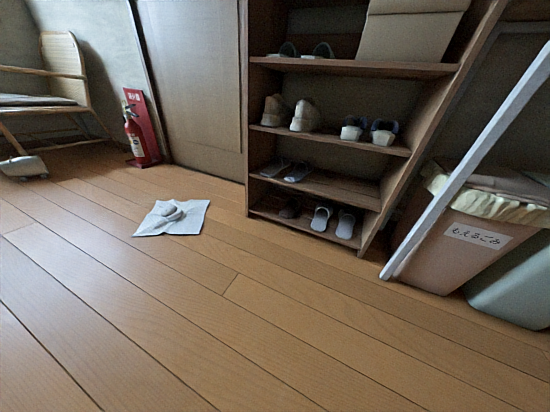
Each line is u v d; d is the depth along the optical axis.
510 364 0.488
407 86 0.657
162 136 1.327
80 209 0.884
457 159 0.636
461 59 0.406
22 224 0.768
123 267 0.636
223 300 0.568
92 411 0.360
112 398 0.377
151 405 0.373
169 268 0.649
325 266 0.716
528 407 0.419
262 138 0.817
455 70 0.405
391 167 0.706
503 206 0.416
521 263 0.503
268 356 0.459
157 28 0.954
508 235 0.463
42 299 0.526
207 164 1.306
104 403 0.370
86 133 1.683
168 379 0.408
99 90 1.388
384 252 0.812
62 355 0.427
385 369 0.456
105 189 1.056
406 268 0.645
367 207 0.649
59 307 0.513
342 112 0.783
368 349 0.490
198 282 0.613
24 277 0.577
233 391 0.401
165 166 1.410
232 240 0.793
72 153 1.472
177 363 0.432
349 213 0.862
